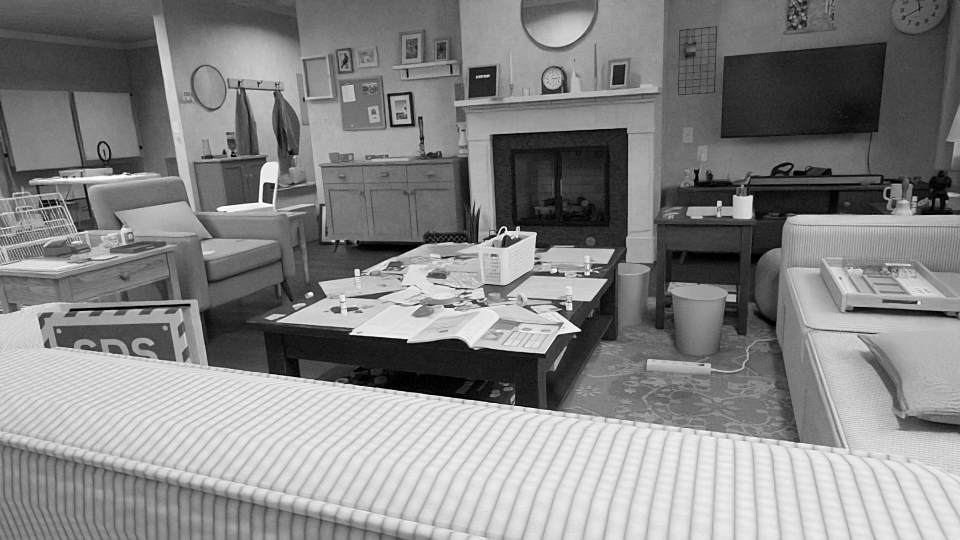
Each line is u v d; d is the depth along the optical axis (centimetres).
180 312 102.2
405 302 217.7
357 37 543.6
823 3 408.2
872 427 116.9
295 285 441.5
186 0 623.9
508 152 477.7
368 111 555.5
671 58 452.0
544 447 32.2
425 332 181.9
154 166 1004.5
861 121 404.5
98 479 36.0
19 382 45.3
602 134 447.5
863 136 418.5
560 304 206.1
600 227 464.4
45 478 37.8
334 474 31.6
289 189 723.7
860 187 388.1
